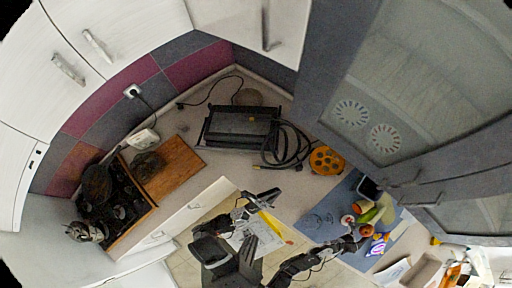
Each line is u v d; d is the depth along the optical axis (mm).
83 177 700
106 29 205
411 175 302
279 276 524
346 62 218
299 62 289
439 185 246
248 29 281
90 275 380
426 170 255
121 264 669
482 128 116
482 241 169
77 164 671
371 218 716
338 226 760
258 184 838
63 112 267
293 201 809
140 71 640
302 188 830
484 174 139
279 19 215
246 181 843
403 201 363
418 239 700
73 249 434
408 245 694
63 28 102
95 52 234
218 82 1058
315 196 816
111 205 735
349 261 688
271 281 505
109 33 221
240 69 1070
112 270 557
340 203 801
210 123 822
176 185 810
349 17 145
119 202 745
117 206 733
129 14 213
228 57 983
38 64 110
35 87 140
